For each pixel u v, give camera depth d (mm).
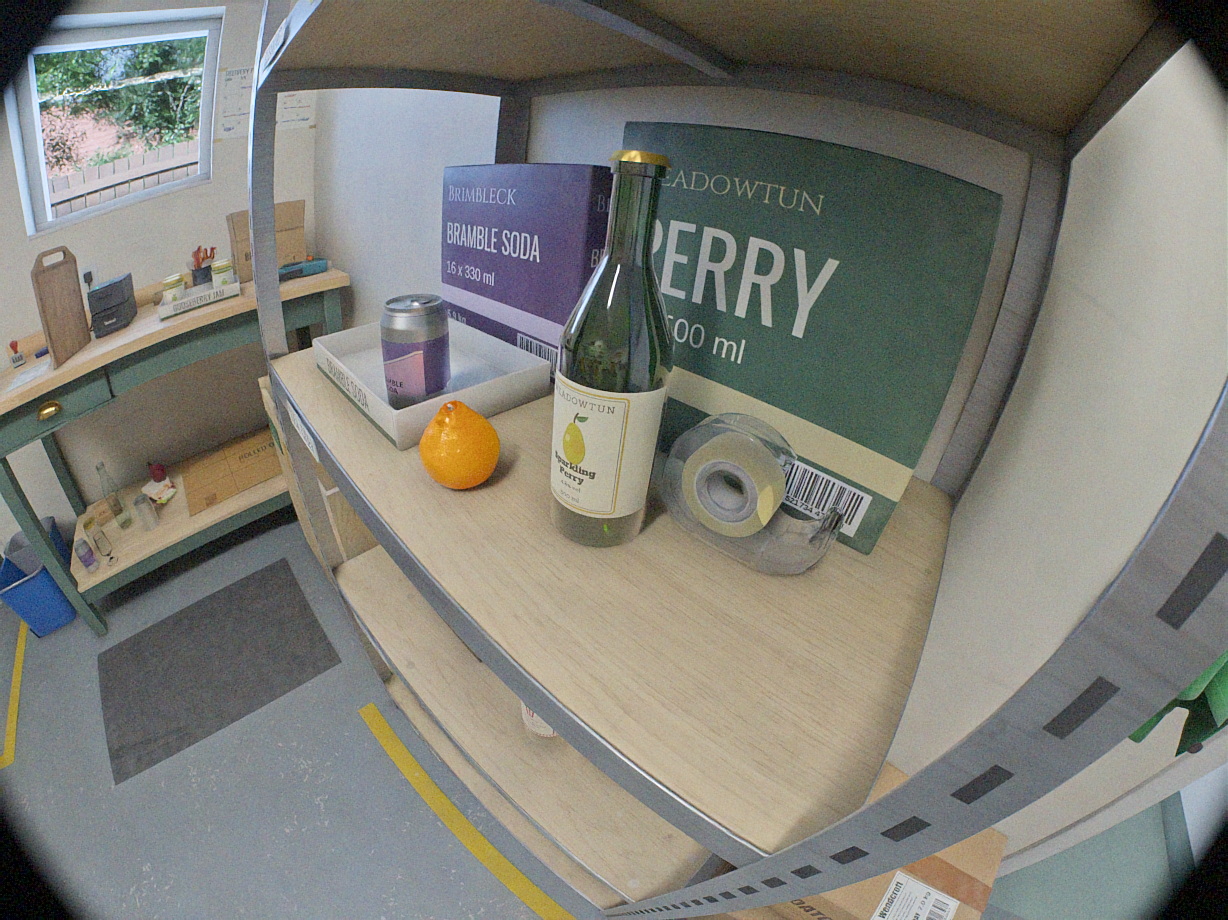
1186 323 183
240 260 1129
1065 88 139
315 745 872
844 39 249
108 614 896
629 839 459
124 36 468
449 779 897
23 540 715
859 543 338
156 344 831
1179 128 116
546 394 509
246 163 1128
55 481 866
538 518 341
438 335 392
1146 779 242
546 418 470
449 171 534
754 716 221
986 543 425
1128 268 218
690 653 255
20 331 596
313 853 627
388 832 740
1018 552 396
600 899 632
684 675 242
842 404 310
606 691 229
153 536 1028
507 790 500
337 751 879
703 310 354
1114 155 181
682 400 401
